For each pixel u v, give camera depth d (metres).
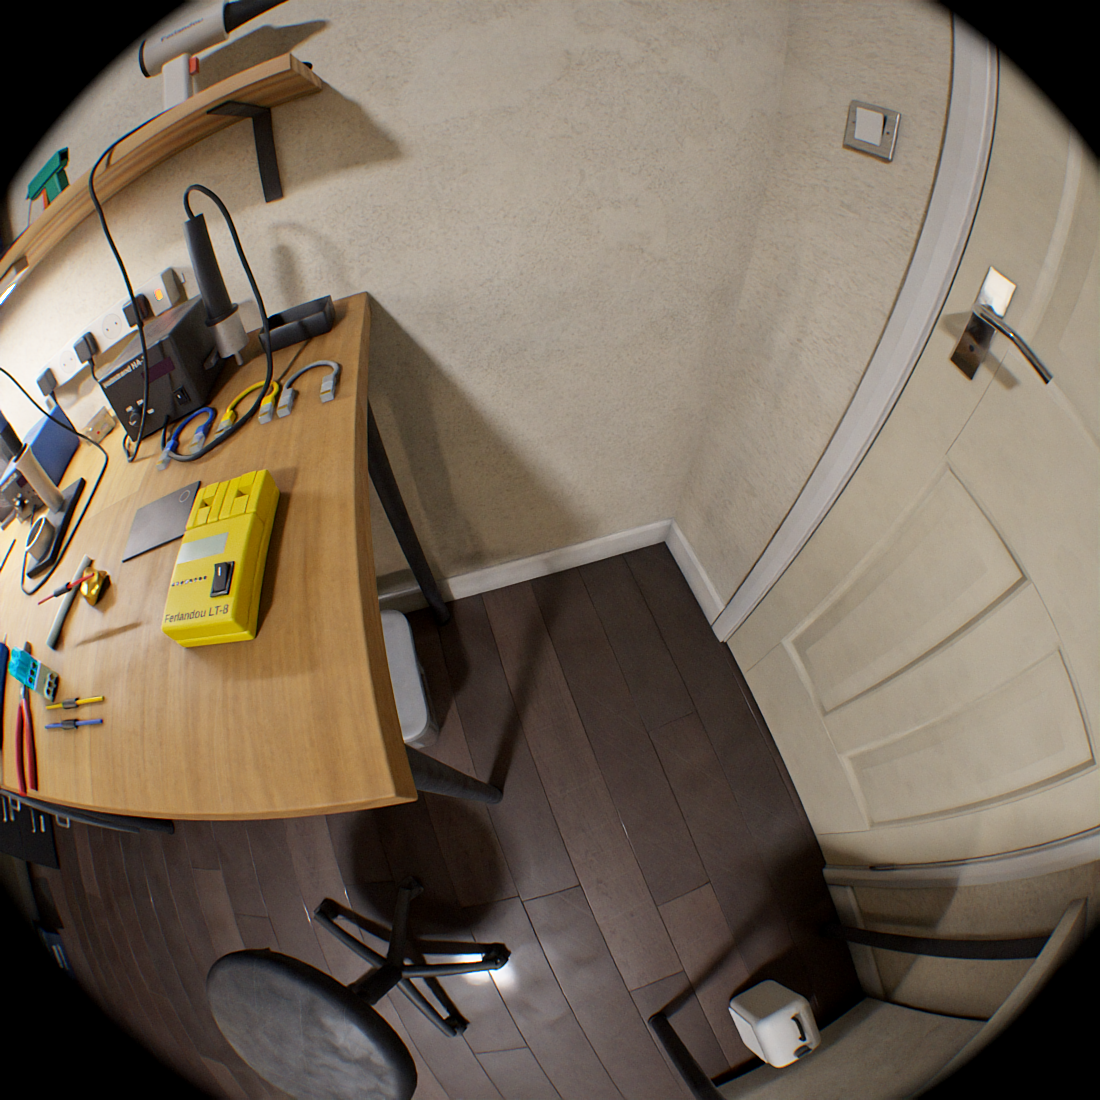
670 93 0.336
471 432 0.767
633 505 1.129
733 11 0.188
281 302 0.439
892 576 0.538
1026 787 0.249
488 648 1.100
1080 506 0.195
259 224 0.333
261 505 0.231
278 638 0.202
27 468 0.175
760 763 0.920
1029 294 0.181
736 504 0.926
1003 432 0.292
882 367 0.441
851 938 0.491
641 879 0.761
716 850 0.795
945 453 0.392
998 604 0.340
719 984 0.561
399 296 0.513
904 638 0.525
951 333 0.319
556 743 0.962
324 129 0.269
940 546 0.435
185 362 0.286
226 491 0.232
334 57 0.182
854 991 0.443
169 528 0.240
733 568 1.001
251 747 0.165
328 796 0.157
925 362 0.378
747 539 0.917
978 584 0.375
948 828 0.383
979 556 0.368
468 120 0.330
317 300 0.414
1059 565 0.235
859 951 0.509
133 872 0.495
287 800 0.152
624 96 0.337
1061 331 0.160
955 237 0.237
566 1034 0.489
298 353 0.385
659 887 0.747
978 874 0.271
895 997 0.316
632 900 0.729
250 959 0.227
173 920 0.455
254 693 0.182
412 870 0.751
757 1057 0.365
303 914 0.621
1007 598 0.324
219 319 0.304
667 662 1.088
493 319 0.600
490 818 0.847
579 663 1.084
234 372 0.375
